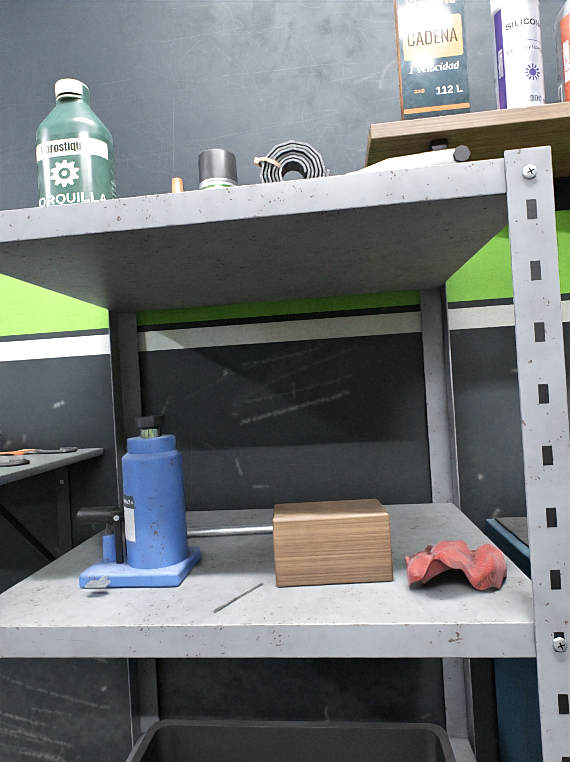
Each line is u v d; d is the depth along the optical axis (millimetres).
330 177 425
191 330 869
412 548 601
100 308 887
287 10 852
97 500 887
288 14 852
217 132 865
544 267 402
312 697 845
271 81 855
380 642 419
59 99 592
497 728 812
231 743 776
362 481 836
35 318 901
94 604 492
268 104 856
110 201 446
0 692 906
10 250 482
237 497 859
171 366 873
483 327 815
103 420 886
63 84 586
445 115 644
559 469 400
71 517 892
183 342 871
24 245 469
